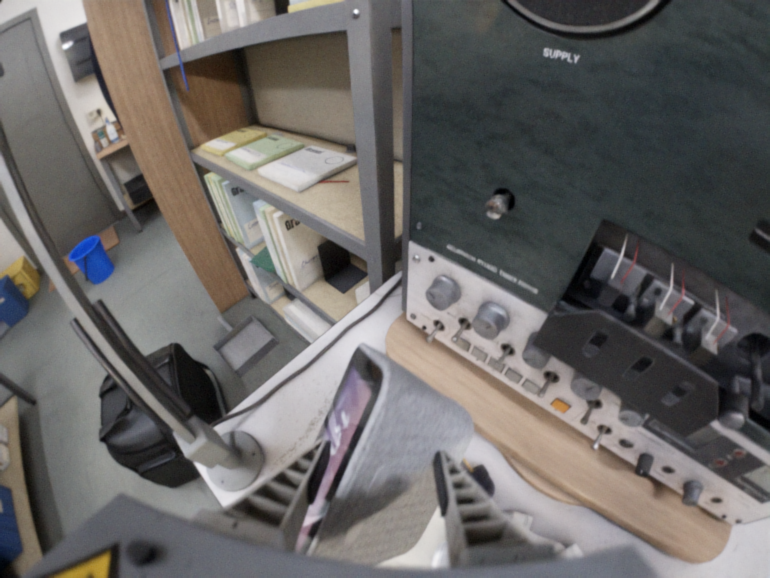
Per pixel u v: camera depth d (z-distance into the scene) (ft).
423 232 0.823
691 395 0.381
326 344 1.283
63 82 4.328
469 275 0.790
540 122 0.449
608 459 0.781
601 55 0.316
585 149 0.423
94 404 3.501
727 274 0.335
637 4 0.228
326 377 1.174
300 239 2.644
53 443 2.924
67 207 5.959
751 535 0.484
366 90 0.995
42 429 3.034
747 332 0.385
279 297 4.485
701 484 0.556
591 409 0.706
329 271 3.050
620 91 0.330
